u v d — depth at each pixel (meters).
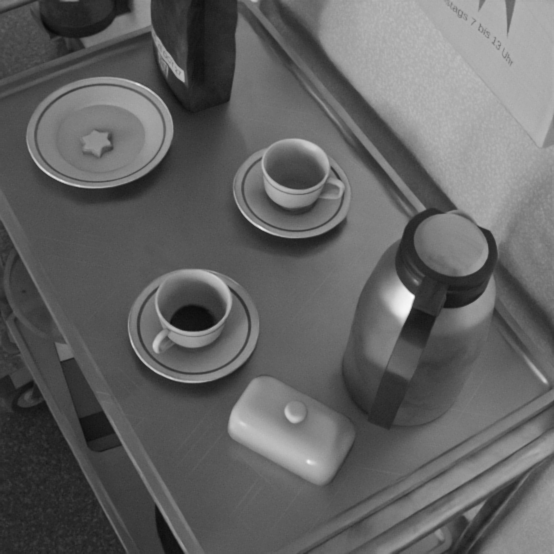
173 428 1.046
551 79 0.869
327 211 1.207
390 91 1.260
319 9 1.331
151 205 1.206
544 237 1.095
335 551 0.994
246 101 1.315
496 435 1.055
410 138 1.265
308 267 1.174
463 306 0.904
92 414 1.638
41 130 1.242
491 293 0.932
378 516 1.018
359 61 1.297
